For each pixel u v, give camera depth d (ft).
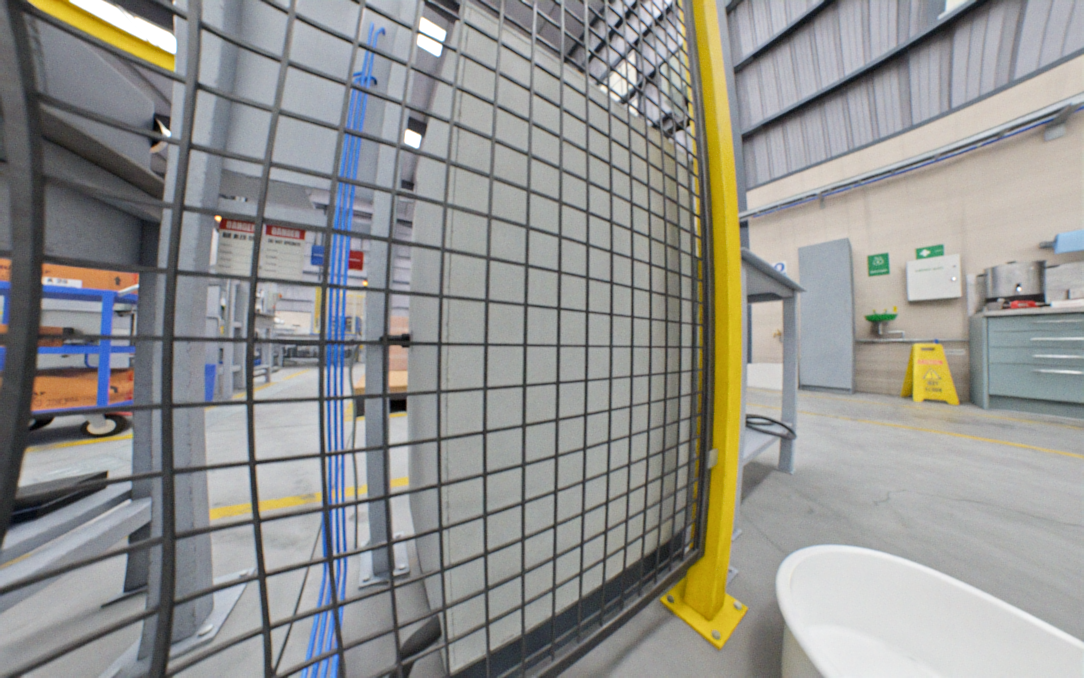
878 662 1.178
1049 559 1.851
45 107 0.921
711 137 1.558
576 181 1.374
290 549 1.910
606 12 1.073
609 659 1.285
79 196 1.213
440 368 0.685
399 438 4.701
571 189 1.354
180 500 1.217
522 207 1.192
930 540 1.959
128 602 1.405
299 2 1.600
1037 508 2.409
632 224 1.123
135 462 1.464
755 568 1.861
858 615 1.303
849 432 4.884
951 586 1.128
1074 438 4.397
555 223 1.295
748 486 3.121
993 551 1.867
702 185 1.512
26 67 0.344
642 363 1.661
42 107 0.916
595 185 1.018
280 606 1.435
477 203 1.074
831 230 10.414
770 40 11.872
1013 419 5.411
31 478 2.638
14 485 0.333
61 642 1.272
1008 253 6.815
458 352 1.030
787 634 1.089
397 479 3.243
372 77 1.820
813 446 4.284
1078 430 4.851
